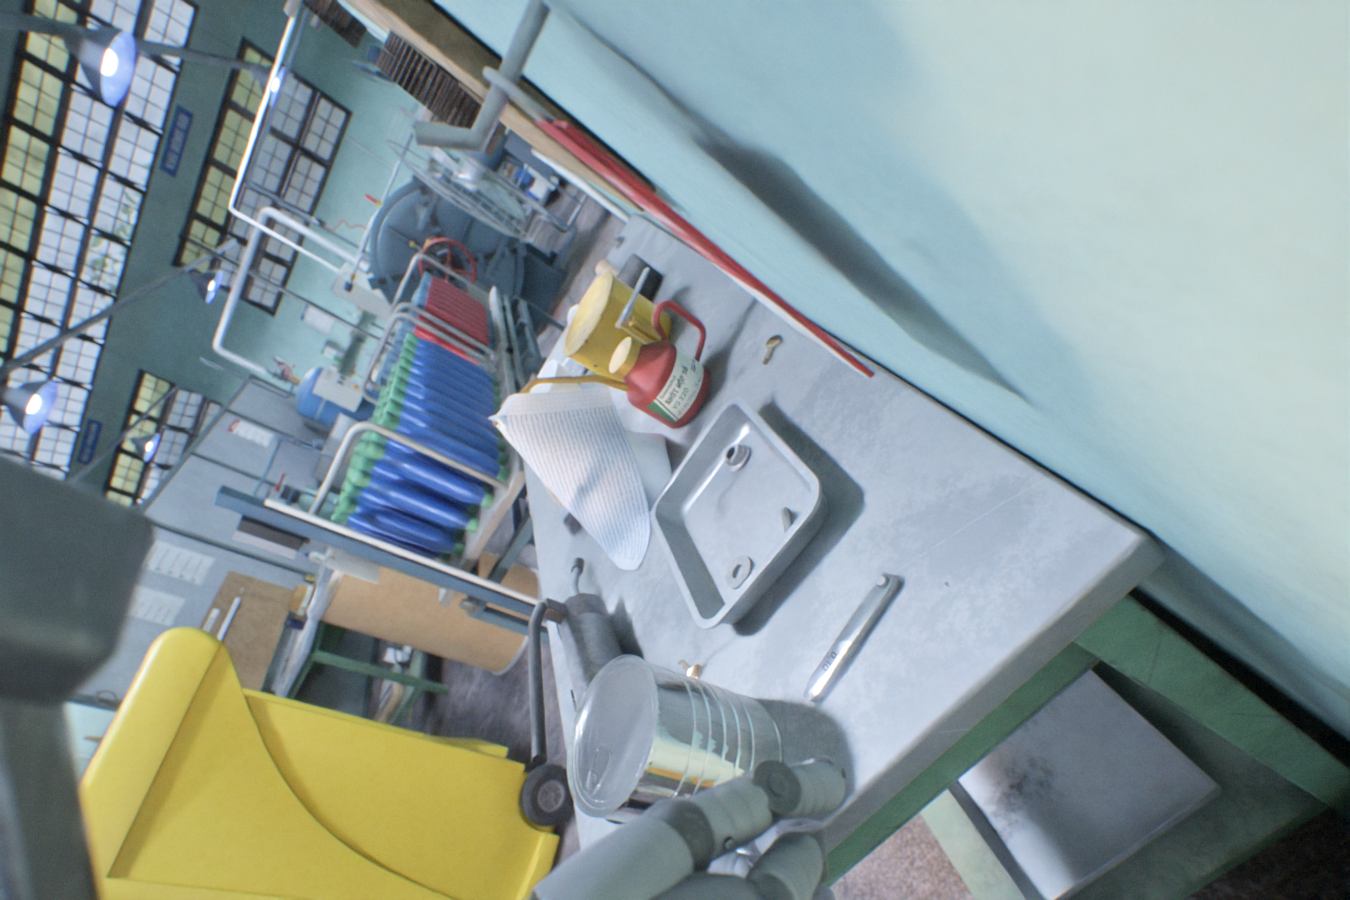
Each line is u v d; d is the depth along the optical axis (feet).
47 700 0.249
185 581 13.066
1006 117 0.239
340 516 6.379
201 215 30.325
